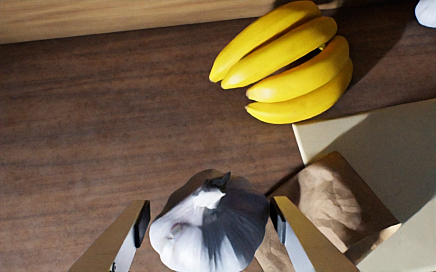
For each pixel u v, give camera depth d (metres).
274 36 0.459
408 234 0.423
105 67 0.540
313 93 0.467
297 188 0.441
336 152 0.451
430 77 0.515
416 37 0.546
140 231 0.166
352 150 0.470
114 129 0.495
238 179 0.188
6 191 0.461
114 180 0.463
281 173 0.460
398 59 0.530
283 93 0.447
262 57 0.438
